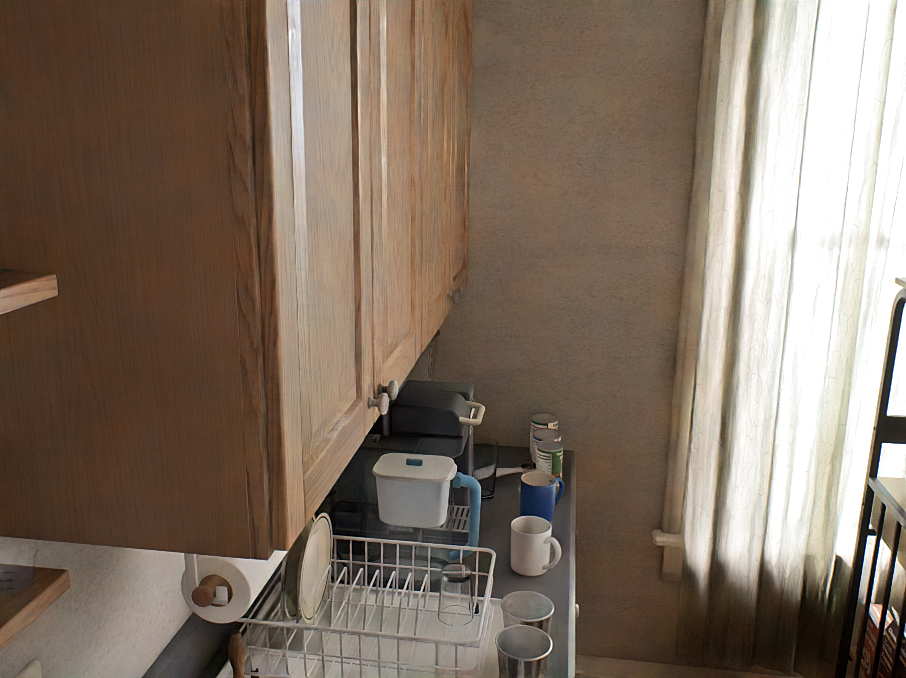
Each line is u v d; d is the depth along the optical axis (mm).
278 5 734
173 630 1302
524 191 2183
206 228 757
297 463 853
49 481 852
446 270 1826
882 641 2003
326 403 951
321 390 929
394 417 1725
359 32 1008
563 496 2036
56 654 996
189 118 733
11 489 861
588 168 2144
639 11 2031
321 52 867
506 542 1808
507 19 2081
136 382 808
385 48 1154
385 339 1257
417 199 1441
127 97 737
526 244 2217
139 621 1193
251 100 730
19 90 750
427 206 1544
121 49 727
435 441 1724
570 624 1515
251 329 776
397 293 1317
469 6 1983
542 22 2071
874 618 2064
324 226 908
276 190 752
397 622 1500
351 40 1001
